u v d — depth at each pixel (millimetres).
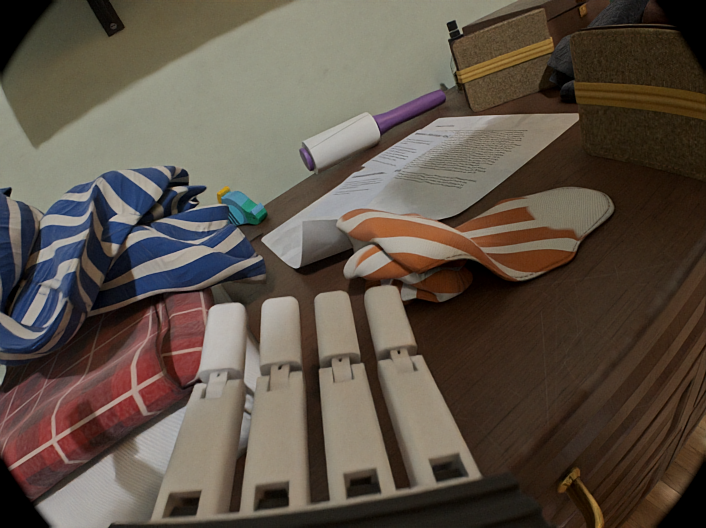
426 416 90
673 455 516
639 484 411
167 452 156
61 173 410
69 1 344
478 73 401
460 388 154
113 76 402
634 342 135
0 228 168
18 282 192
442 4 564
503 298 183
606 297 154
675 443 454
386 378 106
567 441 179
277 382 108
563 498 231
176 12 408
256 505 72
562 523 263
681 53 146
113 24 377
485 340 167
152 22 400
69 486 149
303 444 86
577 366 137
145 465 152
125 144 435
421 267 176
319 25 492
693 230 156
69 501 143
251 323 273
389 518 54
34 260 193
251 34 458
